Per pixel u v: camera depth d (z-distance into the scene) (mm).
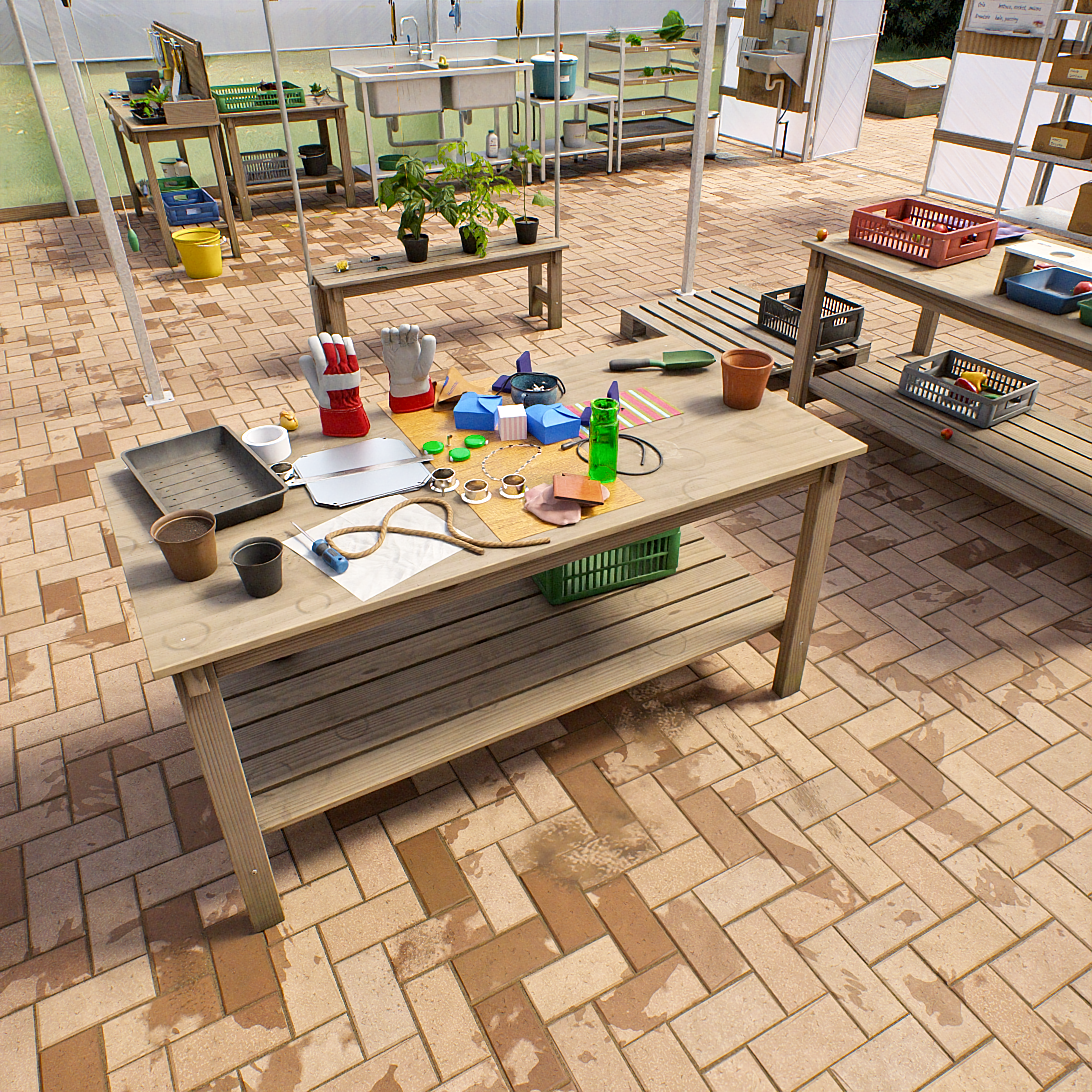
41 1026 1814
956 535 3236
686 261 5260
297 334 4856
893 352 4617
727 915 2002
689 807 2245
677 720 2488
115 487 1973
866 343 4350
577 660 2321
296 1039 1789
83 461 3710
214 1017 1825
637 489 1958
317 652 2352
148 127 5341
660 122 8452
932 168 7116
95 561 3128
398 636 2403
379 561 1737
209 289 5453
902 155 8456
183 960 1925
